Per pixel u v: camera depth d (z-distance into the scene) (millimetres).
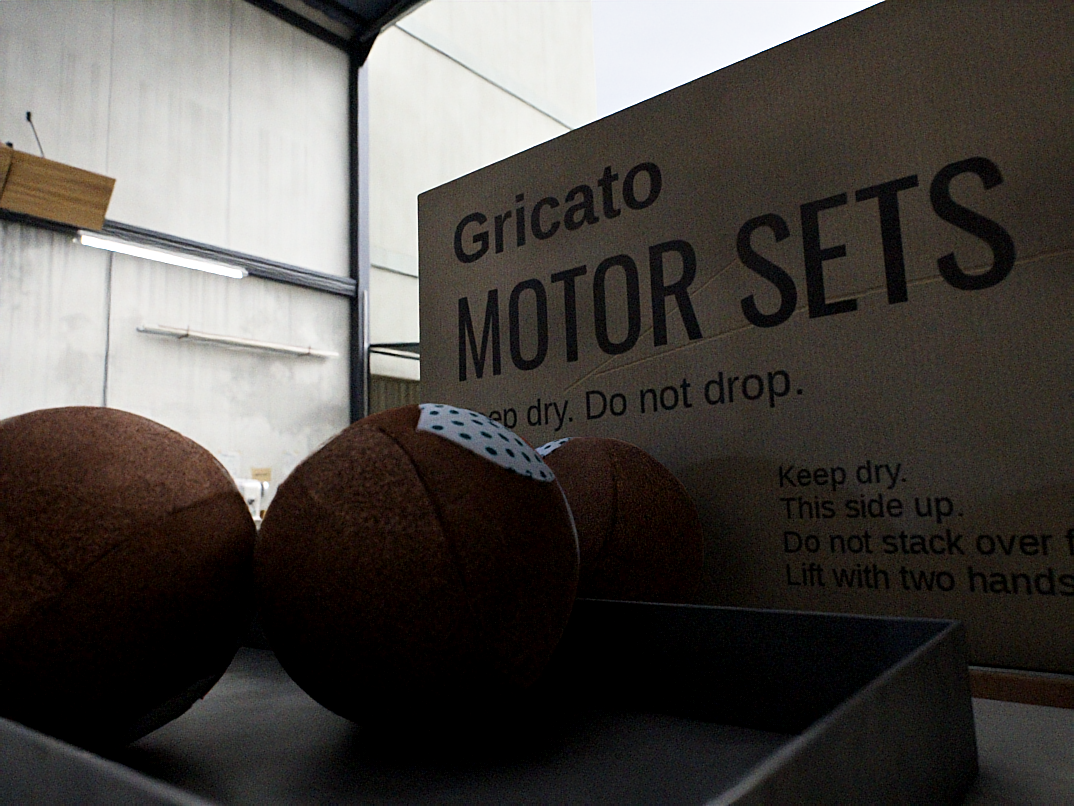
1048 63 412
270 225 7461
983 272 423
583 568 410
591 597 412
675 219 551
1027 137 415
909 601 433
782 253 498
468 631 274
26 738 162
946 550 423
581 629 358
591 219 600
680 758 272
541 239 631
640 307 564
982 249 424
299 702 371
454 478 285
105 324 6176
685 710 322
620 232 581
